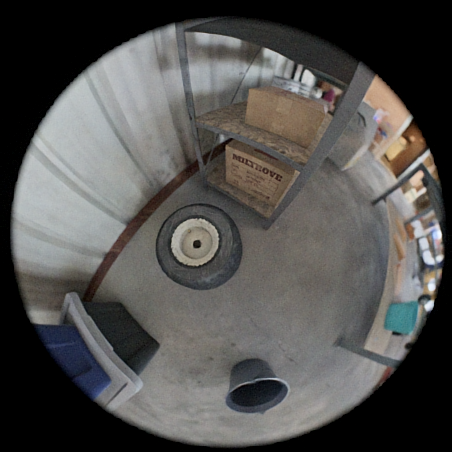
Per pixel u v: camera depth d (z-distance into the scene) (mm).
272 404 224
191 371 451
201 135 731
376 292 580
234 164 554
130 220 726
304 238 743
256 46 252
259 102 259
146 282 632
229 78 456
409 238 771
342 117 124
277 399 242
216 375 448
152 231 739
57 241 267
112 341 273
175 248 442
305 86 445
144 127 401
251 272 673
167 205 803
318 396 285
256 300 621
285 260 696
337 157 984
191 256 469
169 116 453
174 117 501
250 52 299
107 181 419
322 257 701
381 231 784
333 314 566
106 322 344
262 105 264
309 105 203
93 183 353
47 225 190
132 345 352
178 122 547
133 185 576
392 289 386
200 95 467
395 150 1227
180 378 421
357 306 564
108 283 605
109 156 355
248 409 220
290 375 428
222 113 394
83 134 186
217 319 583
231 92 579
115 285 606
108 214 521
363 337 451
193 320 576
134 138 404
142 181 611
